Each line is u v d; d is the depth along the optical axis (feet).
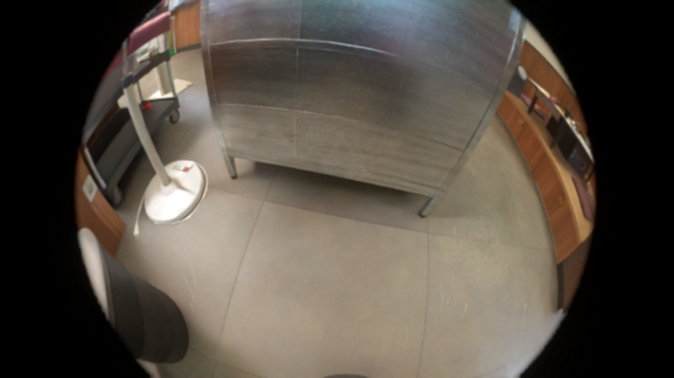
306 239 2.624
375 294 2.308
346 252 2.583
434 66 1.417
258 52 1.541
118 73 1.460
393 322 2.116
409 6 1.056
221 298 2.042
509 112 5.310
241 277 2.236
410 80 1.575
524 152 4.590
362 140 2.170
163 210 2.408
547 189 3.477
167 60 2.524
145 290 1.284
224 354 1.645
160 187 2.522
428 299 2.296
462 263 2.606
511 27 0.850
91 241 0.692
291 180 3.111
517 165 4.249
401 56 1.417
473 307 2.218
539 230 3.093
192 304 1.909
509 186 3.694
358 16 1.216
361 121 1.998
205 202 2.727
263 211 2.773
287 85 1.799
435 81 1.521
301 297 2.208
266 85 1.815
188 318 1.790
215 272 2.208
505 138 4.936
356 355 1.862
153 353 0.904
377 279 2.418
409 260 2.591
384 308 2.214
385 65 1.519
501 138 4.861
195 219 2.555
